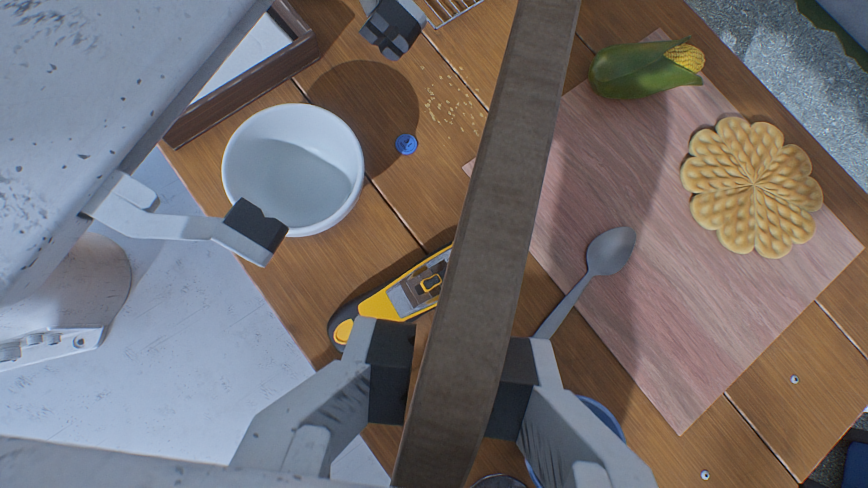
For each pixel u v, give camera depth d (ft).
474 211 0.278
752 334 1.571
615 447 0.251
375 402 0.312
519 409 0.305
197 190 1.511
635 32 1.838
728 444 1.485
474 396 0.254
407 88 1.677
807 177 1.706
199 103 1.429
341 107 1.633
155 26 0.368
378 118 1.637
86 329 1.803
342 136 1.413
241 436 1.857
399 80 1.682
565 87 1.745
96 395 1.840
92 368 1.862
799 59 5.513
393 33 0.525
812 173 1.763
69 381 1.843
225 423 1.863
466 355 0.255
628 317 1.542
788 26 5.617
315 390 0.267
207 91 1.556
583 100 1.726
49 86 0.333
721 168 1.672
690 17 1.884
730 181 1.667
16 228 0.322
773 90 5.365
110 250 1.913
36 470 0.182
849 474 4.099
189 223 0.402
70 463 0.187
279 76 1.582
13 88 0.323
